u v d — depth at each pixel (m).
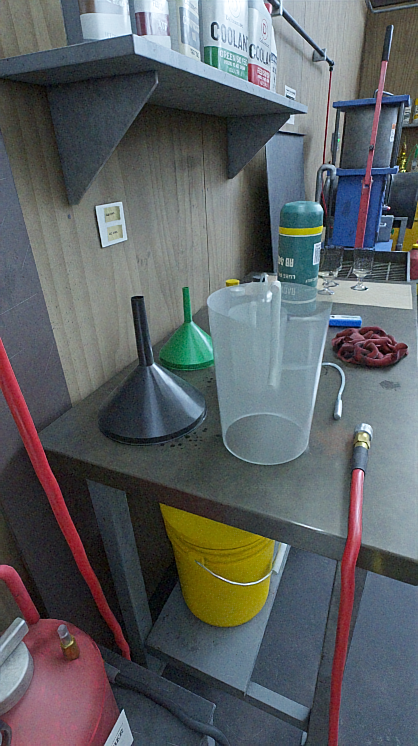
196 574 0.946
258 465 0.600
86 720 0.475
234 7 0.840
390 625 1.238
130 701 0.743
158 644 1.014
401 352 0.873
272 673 1.137
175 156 1.036
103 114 0.627
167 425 0.659
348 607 0.478
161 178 0.993
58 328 0.757
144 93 0.588
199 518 0.907
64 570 0.844
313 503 0.530
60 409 0.755
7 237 0.593
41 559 0.773
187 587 1.019
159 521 1.302
